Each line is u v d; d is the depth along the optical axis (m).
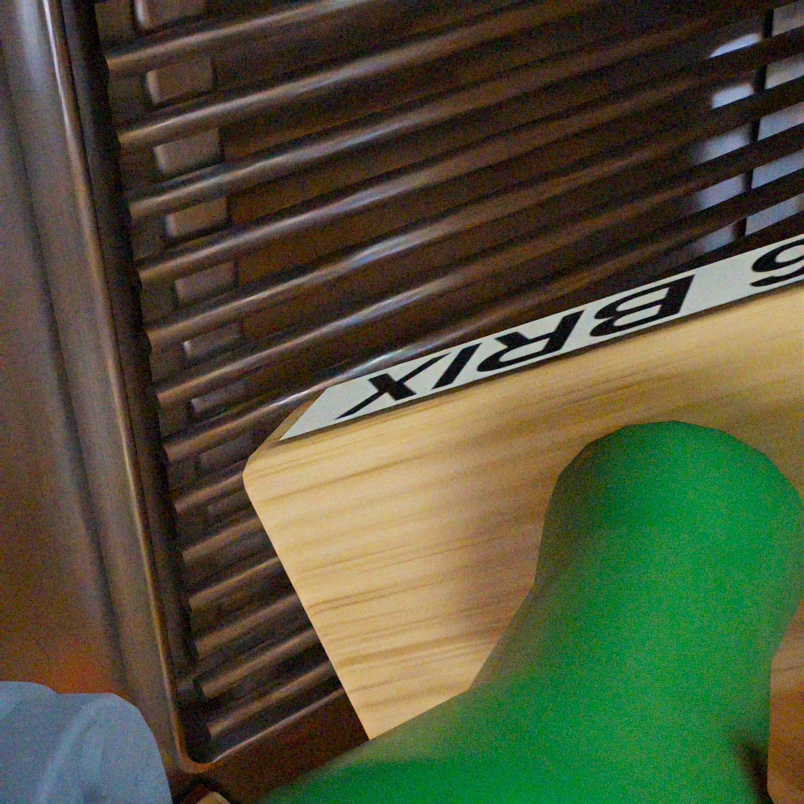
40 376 0.233
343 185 0.249
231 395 0.233
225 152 0.230
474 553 0.089
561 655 0.062
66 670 0.267
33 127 0.200
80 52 0.207
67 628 0.262
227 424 0.231
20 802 0.050
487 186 0.270
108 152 0.218
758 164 0.283
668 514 0.074
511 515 0.087
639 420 0.082
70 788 0.053
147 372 0.242
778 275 0.079
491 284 0.283
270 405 0.234
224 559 0.250
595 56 0.241
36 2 0.181
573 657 0.061
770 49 0.269
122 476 0.226
